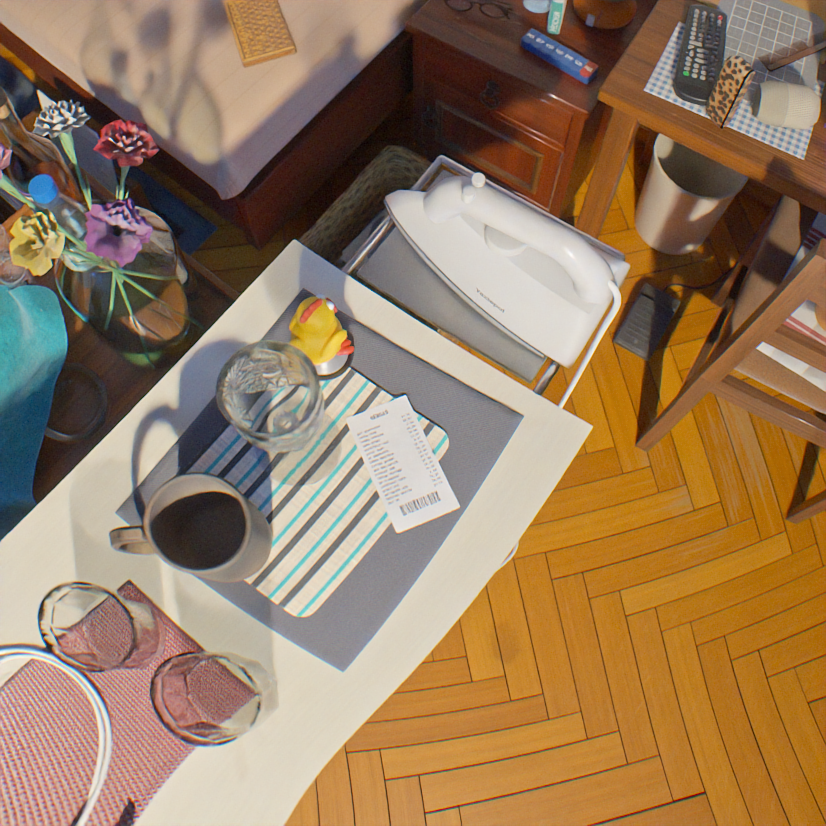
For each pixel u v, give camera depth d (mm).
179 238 1689
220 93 1330
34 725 397
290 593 502
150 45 1419
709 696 927
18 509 734
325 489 568
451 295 710
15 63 2101
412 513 553
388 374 644
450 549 532
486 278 663
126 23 1464
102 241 639
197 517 541
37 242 641
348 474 578
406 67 1659
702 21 1073
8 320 910
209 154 1266
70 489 559
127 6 1500
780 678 929
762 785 835
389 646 470
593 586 1132
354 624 485
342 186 1793
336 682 445
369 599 501
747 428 1327
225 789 375
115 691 423
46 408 811
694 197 1438
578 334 613
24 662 430
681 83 995
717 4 1130
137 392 866
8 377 867
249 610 491
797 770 844
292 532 541
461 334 681
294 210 1503
